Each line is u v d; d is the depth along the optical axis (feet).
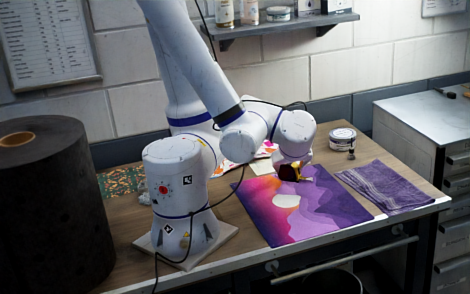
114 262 4.656
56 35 5.551
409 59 7.466
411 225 5.585
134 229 5.152
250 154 4.273
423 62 7.582
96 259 4.345
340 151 6.469
